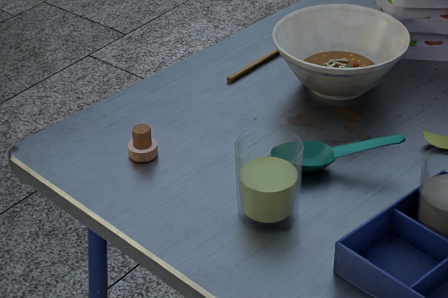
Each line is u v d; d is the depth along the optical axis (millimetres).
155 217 895
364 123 1021
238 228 879
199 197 919
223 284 818
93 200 919
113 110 1052
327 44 1114
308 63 997
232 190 927
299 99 1063
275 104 1056
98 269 1108
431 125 1015
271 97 1068
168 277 845
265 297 803
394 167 953
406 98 1061
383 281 778
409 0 1073
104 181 944
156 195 923
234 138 1002
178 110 1049
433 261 831
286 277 823
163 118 1037
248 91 1080
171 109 1051
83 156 980
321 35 1112
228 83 1095
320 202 909
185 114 1042
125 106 1059
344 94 1037
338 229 875
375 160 964
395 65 1122
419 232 833
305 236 868
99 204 913
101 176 951
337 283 816
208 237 870
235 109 1049
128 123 1030
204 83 1096
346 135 1002
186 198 918
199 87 1089
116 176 950
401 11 1086
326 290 809
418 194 870
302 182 936
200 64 1133
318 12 1110
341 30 1113
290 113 1040
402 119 1026
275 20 1223
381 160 964
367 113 1037
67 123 1032
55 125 1030
